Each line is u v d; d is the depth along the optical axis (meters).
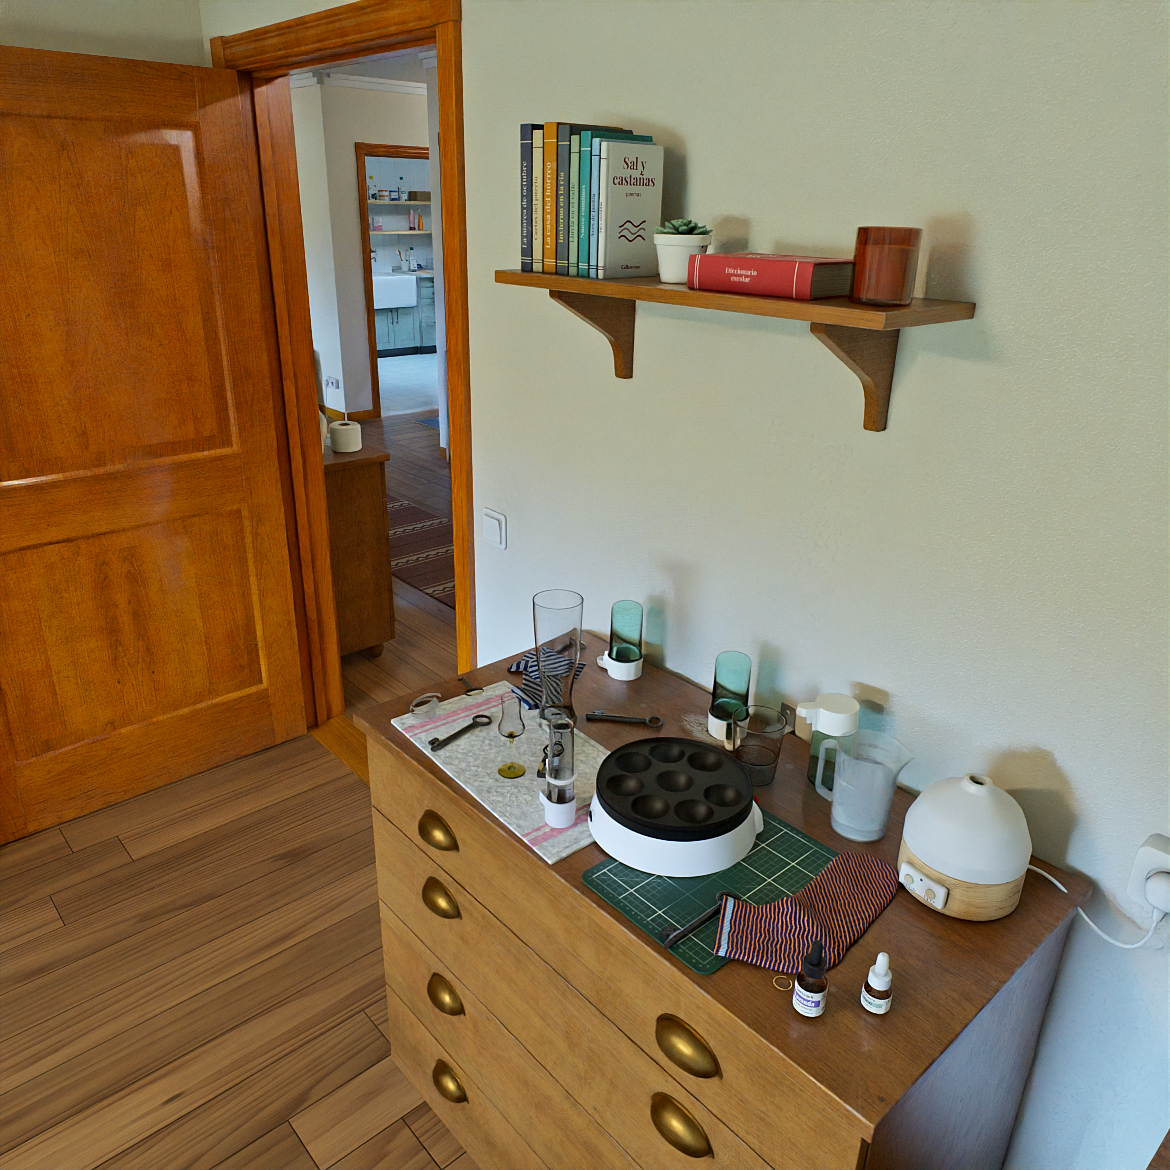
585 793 1.355
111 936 2.317
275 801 2.847
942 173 1.144
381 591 3.640
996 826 1.103
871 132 1.199
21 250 2.235
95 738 2.713
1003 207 1.101
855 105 1.207
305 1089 1.932
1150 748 1.123
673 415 1.578
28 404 2.341
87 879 2.507
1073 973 1.270
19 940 2.298
